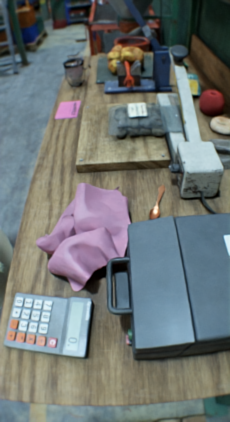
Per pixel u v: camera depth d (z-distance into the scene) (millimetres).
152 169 678
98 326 429
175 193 621
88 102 931
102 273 496
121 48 1066
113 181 655
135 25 1379
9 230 1619
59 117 869
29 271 503
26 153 2131
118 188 639
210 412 912
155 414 935
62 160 718
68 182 661
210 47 1040
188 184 561
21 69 3535
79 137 733
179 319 295
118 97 946
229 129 753
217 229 372
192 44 1188
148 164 665
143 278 342
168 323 295
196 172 534
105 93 963
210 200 602
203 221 383
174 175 660
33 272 501
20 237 557
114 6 1296
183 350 338
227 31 840
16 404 963
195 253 349
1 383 361
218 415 899
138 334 296
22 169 2000
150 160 655
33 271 502
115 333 420
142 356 347
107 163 657
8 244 958
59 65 3485
